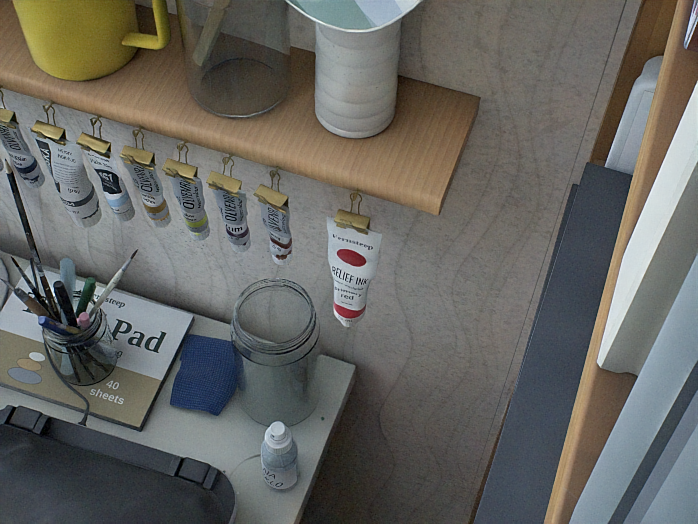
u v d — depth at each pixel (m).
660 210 0.201
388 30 0.705
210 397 1.147
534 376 0.612
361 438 1.397
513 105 0.807
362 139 0.785
